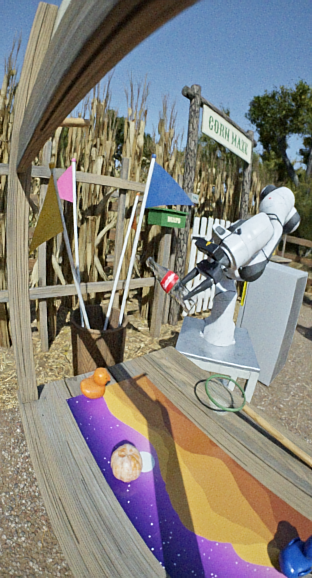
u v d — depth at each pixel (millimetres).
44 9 305
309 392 1549
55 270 1848
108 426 503
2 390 1287
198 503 337
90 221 1995
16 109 356
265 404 1456
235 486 366
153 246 2513
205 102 2147
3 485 729
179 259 2461
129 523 296
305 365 1949
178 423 535
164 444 471
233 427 525
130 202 2175
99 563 223
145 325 2560
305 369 1881
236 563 218
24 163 310
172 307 2591
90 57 76
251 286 1753
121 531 281
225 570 210
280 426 516
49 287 1681
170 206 3429
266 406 1435
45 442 425
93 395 561
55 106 125
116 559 234
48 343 1934
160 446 465
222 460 430
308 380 1704
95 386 576
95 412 539
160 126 2223
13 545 503
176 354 853
